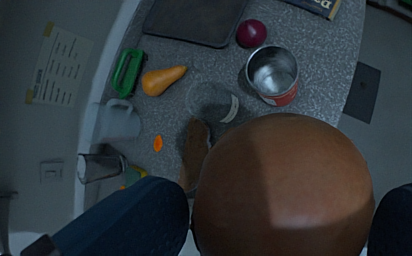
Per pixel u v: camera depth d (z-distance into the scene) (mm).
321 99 275
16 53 234
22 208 335
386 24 728
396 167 710
